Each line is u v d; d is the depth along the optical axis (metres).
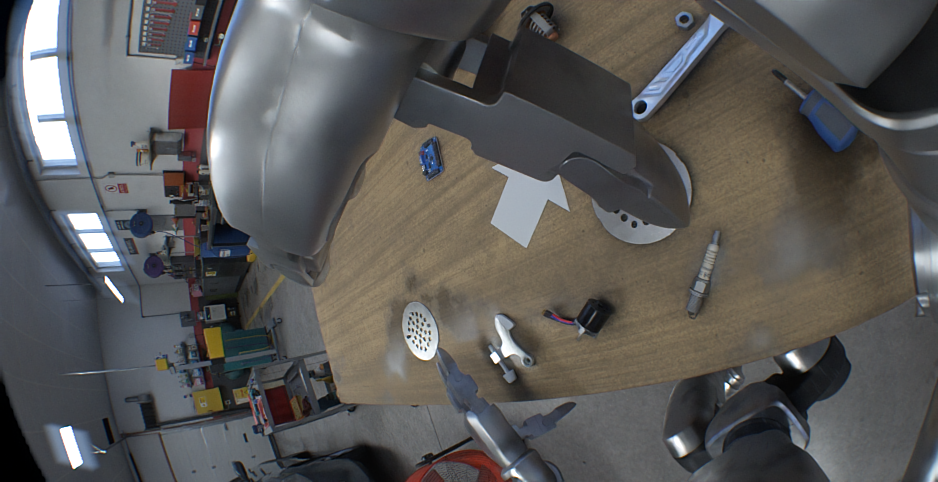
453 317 0.532
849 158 0.197
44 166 1.787
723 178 0.280
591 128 0.070
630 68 0.334
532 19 0.364
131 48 1.654
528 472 0.344
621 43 0.337
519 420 1.530
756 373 0.872
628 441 1.166
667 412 0.516
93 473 1.922
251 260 5.359
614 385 0.357
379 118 0.060
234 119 0.050
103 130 2.116
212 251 4.309
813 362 0.310
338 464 2.159
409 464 2.232
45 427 1.029
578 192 0.384
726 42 0.263
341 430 3.088
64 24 0.878
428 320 0.573
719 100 0.276
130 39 1.577
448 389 0.445
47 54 0.928
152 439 4.654
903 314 0.534
